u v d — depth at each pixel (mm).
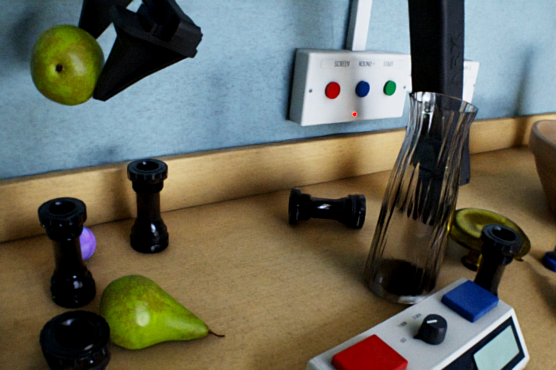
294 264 523
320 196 685
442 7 464
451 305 390
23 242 495
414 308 388
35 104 473
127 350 377
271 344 406
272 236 572
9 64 440
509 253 415
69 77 311
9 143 473
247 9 565
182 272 487
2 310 393
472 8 791
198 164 593
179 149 596
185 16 284
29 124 478
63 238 385
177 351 385
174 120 576
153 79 538
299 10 606
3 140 467
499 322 381
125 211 562
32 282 436
